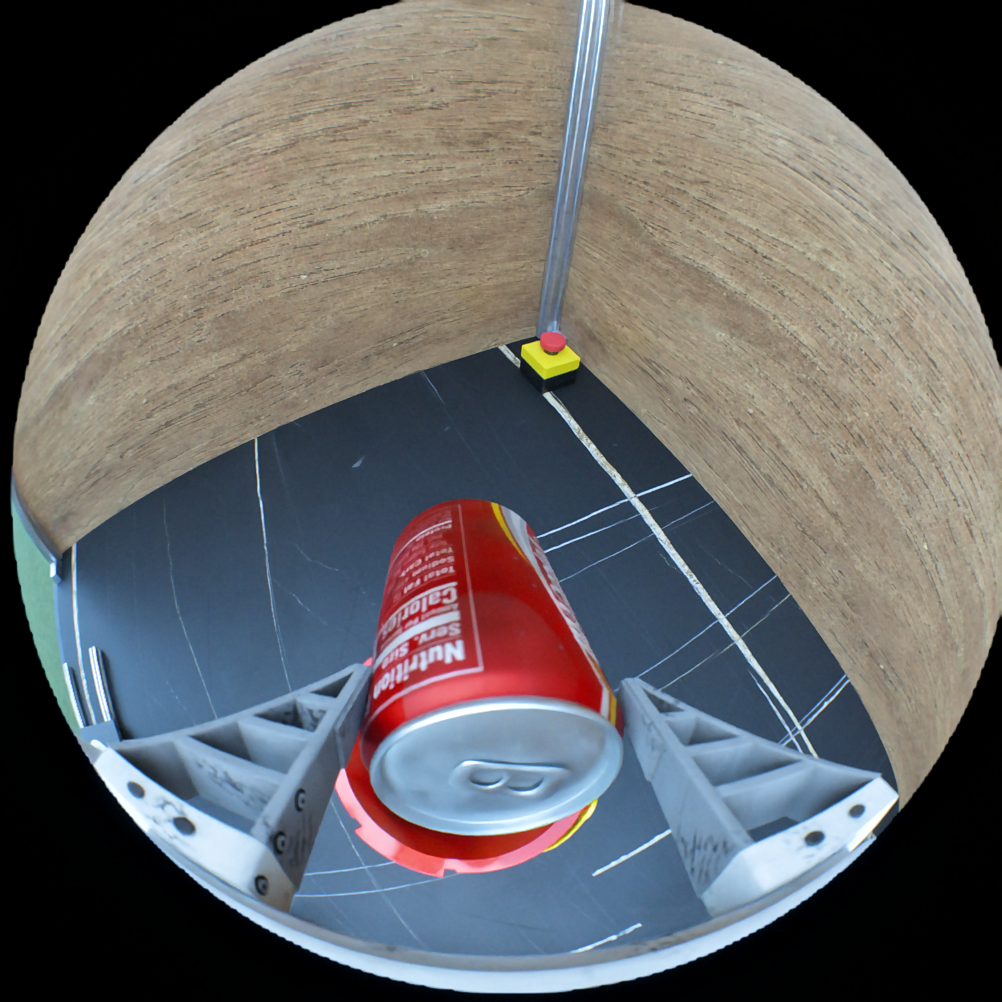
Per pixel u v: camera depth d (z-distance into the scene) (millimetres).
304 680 399
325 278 470
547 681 82
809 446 405
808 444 406
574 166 481
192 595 431
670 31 198
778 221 310
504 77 340
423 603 109
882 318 258
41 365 208
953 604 243
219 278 375
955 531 238
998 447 149
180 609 417
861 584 383
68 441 331
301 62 193
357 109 303
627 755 381
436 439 606
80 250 161
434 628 97
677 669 440
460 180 455
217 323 417
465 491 559
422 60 275
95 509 437
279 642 419
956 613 237
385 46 231
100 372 326
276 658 408
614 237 526
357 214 424
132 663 355
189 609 420
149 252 278
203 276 358
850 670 417
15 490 214
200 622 414
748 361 438
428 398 653
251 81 173
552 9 225
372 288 522
